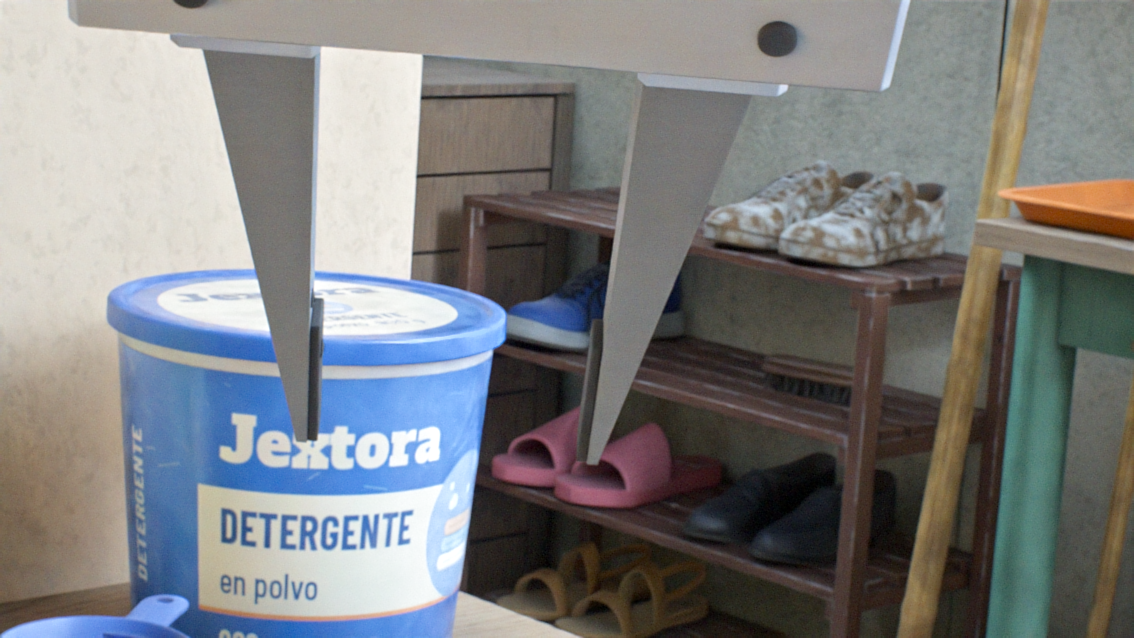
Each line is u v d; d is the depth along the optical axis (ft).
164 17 1.280
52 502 3.409
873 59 1.289
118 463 3.471
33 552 3.402
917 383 10.498
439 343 3.000
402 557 3.060
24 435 3.362
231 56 1.379
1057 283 7.977
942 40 10.284
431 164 11.194
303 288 1.511
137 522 3.105
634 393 11.699
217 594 3.030
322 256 3.651
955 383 9.294
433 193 11.229
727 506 10.292
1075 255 7.781
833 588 9.701
